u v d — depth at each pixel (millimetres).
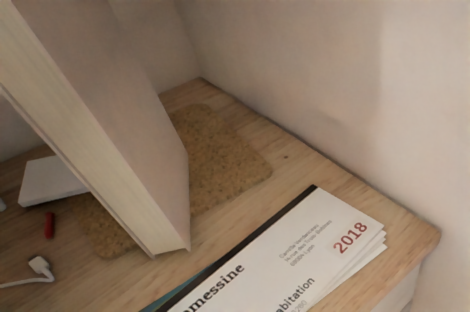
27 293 307
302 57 349
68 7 216
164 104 472
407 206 383
